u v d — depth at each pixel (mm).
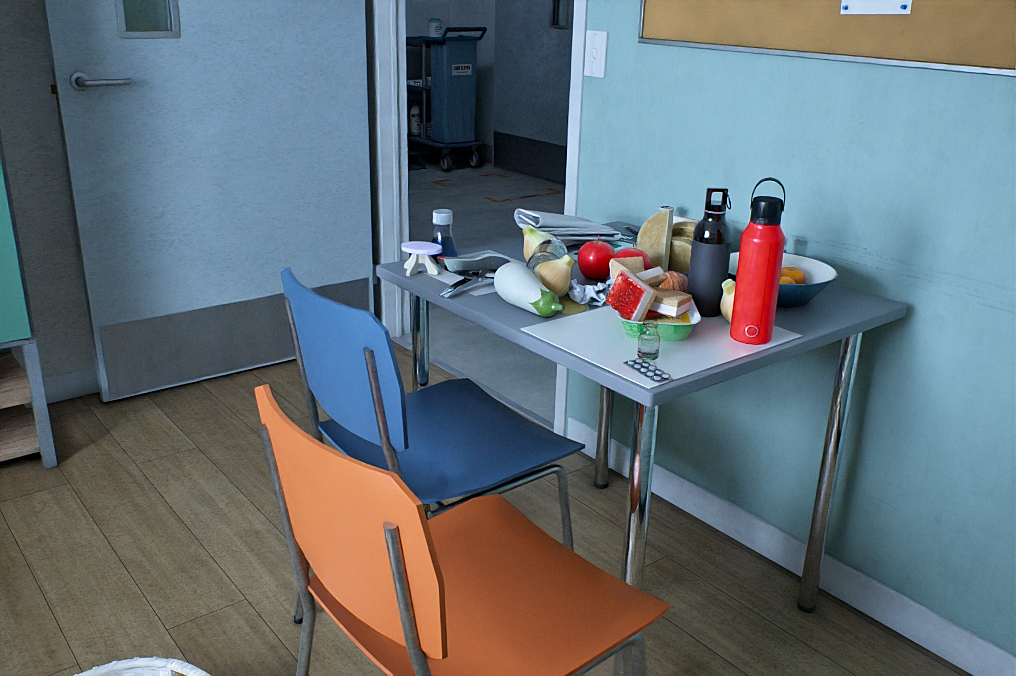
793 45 1945
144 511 2422
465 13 7043
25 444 2623
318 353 1650
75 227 2821
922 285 1842
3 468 2612
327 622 2024
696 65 2170
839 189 1943
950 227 1773
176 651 1926
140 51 2750
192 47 2837
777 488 2239
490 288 1869
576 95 2496
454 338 3649
